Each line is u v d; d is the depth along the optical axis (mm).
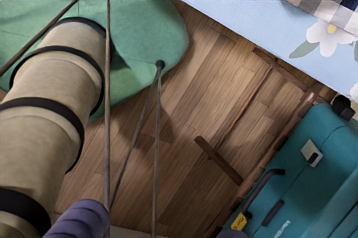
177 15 998
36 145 443
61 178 462
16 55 366
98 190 1310
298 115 835
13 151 416
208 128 1338
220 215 921
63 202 1286
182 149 1344
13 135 442
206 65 1221
